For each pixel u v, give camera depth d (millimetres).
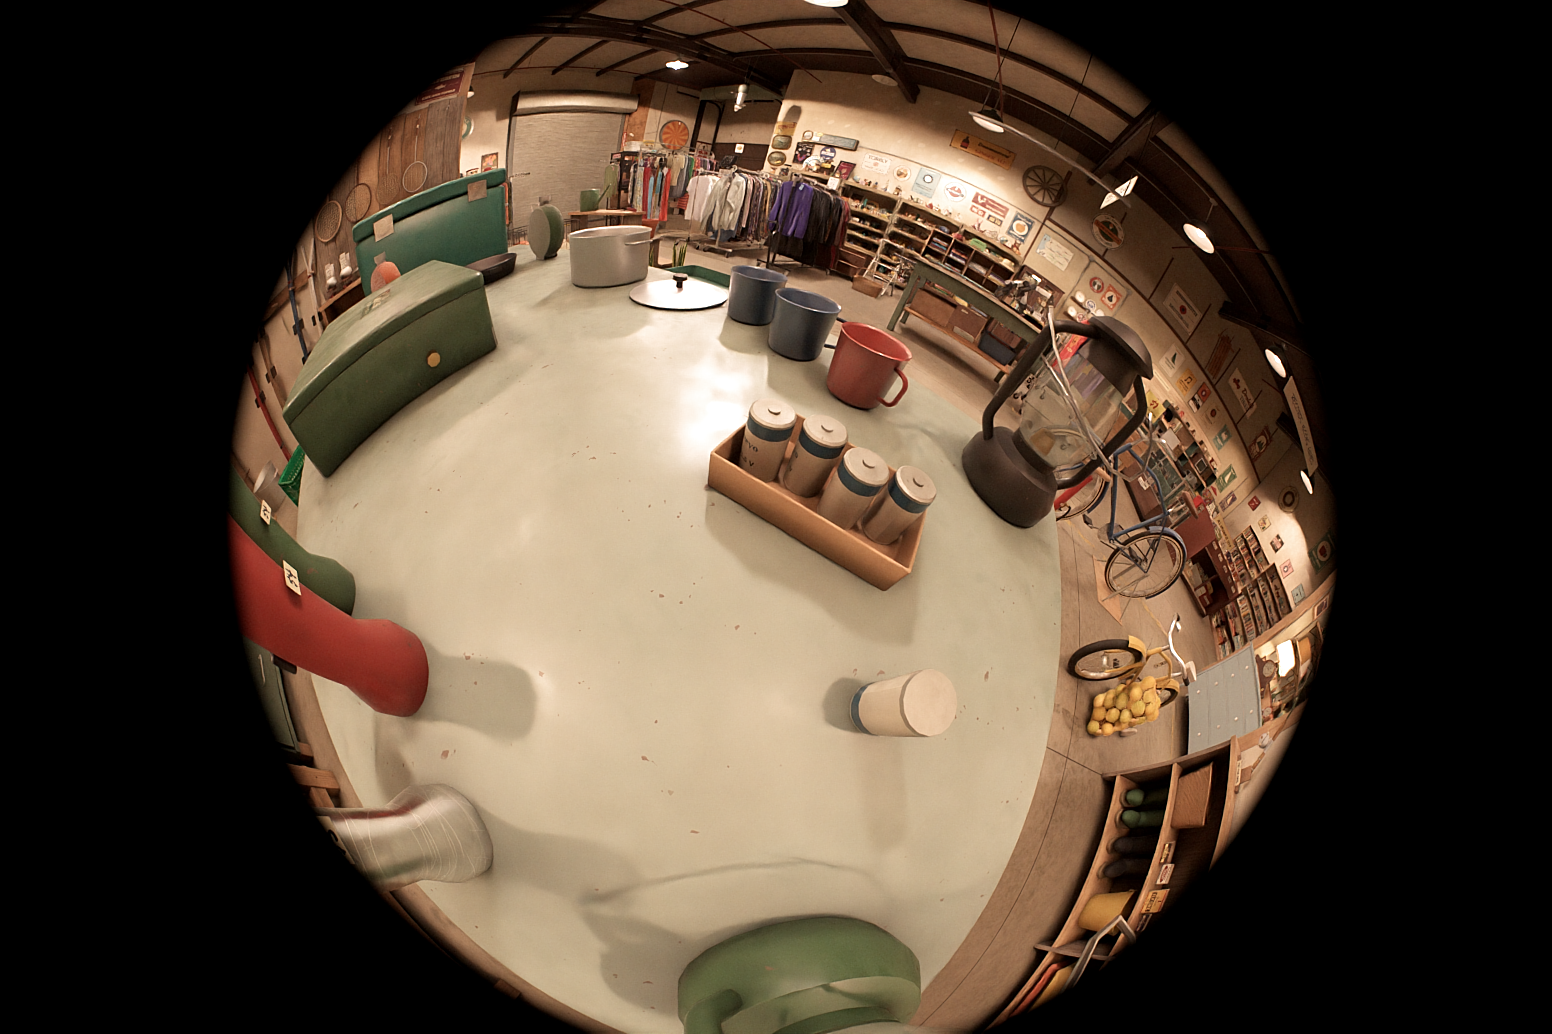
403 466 163
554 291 414
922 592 232
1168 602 1835
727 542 217
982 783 147
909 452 335
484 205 351
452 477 179
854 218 4522
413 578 127
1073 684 1030
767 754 145
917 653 201
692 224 3490
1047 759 793
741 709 157
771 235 1468
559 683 136
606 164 4186
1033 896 371
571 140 2900
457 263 415
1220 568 1751
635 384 292
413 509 151
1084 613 1325
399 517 141
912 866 109
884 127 2923
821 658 185
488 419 221
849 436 322
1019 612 244
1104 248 2396
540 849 74
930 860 111
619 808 106
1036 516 295
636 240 405
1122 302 2783
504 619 143
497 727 107
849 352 309
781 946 56
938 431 384
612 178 3116
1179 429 3075
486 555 159
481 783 82
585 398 265
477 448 201
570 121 2388
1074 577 1477
